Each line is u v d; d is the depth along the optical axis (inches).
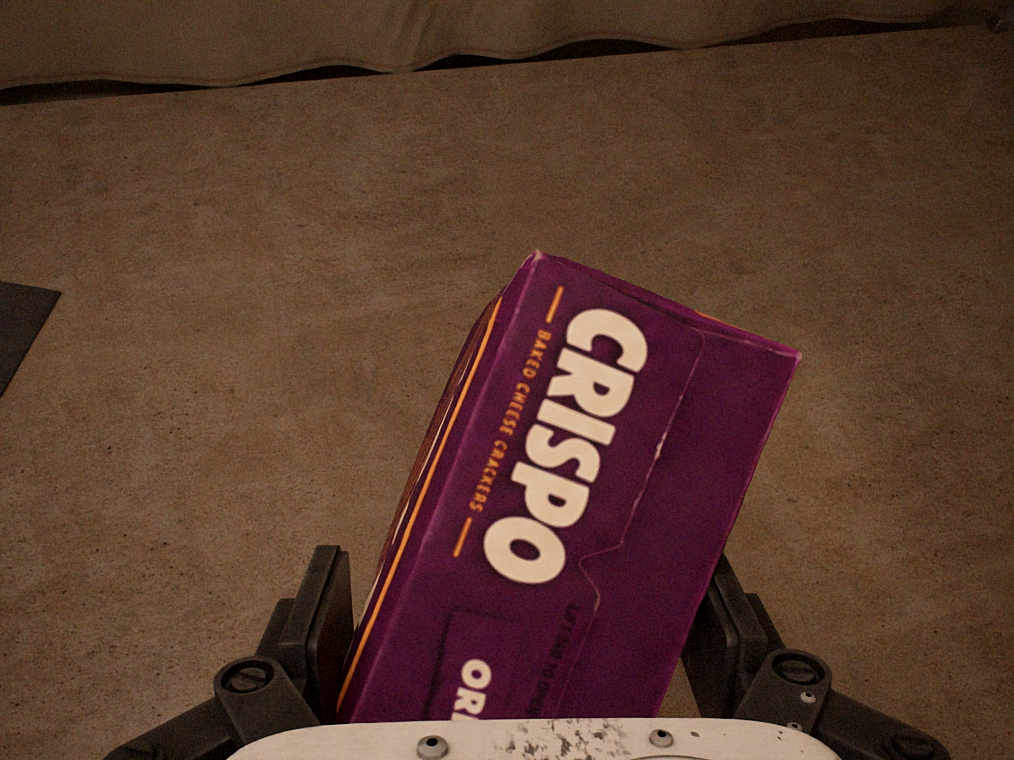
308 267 30.27
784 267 31.88
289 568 24.21
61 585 23.49
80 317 28.41
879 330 30.53
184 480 25.46
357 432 26.77
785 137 35.95
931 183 35.01
